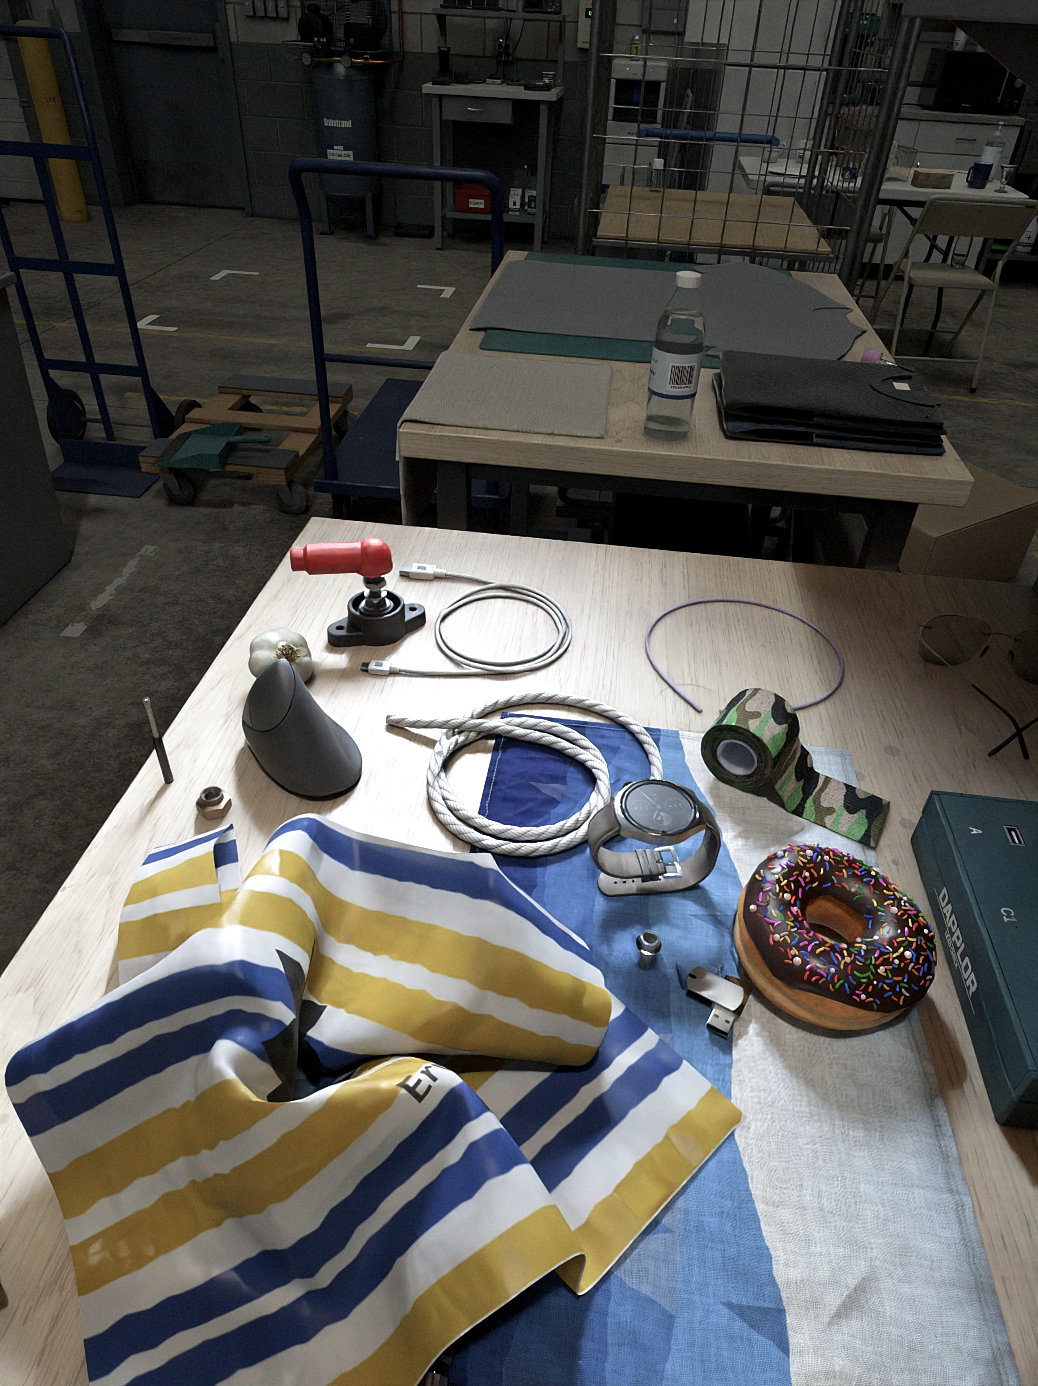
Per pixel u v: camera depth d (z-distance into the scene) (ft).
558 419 4.039
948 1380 1.146
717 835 1.655
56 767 6.144
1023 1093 1.349
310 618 2.474
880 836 1.907
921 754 2.126
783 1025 1.537
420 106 19.246
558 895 1.741
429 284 16.801
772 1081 1.456
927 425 3.854
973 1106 1.441
